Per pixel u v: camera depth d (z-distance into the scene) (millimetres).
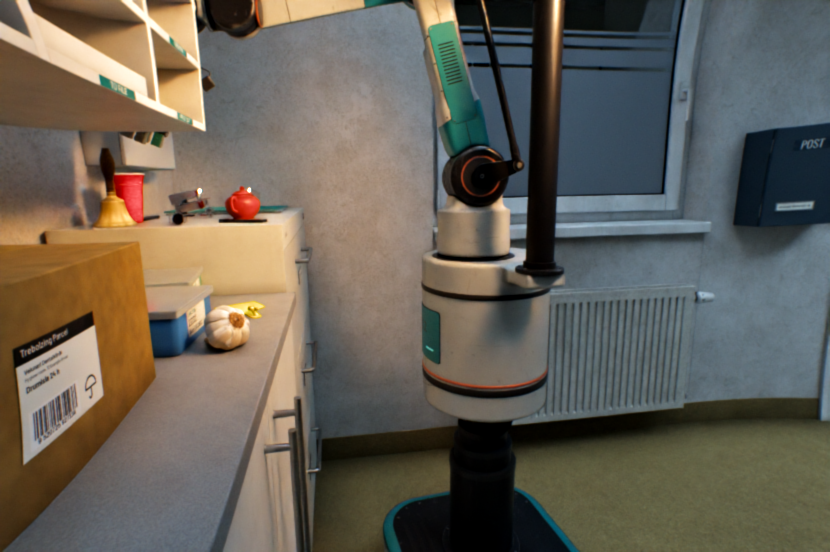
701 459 1906
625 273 2002
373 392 1920
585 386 1957
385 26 1678
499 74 920
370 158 1751
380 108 1725
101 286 414
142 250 930
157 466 372
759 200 1920
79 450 367
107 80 496
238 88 1639
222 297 939
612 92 1988
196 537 296
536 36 805
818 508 1713
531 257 871
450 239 1005
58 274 347
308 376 1584
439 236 1040
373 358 1894
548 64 801
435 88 981
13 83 505
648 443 2022
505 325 958
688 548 1469
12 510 308
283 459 747
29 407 311
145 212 1407
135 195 1040
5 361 293
